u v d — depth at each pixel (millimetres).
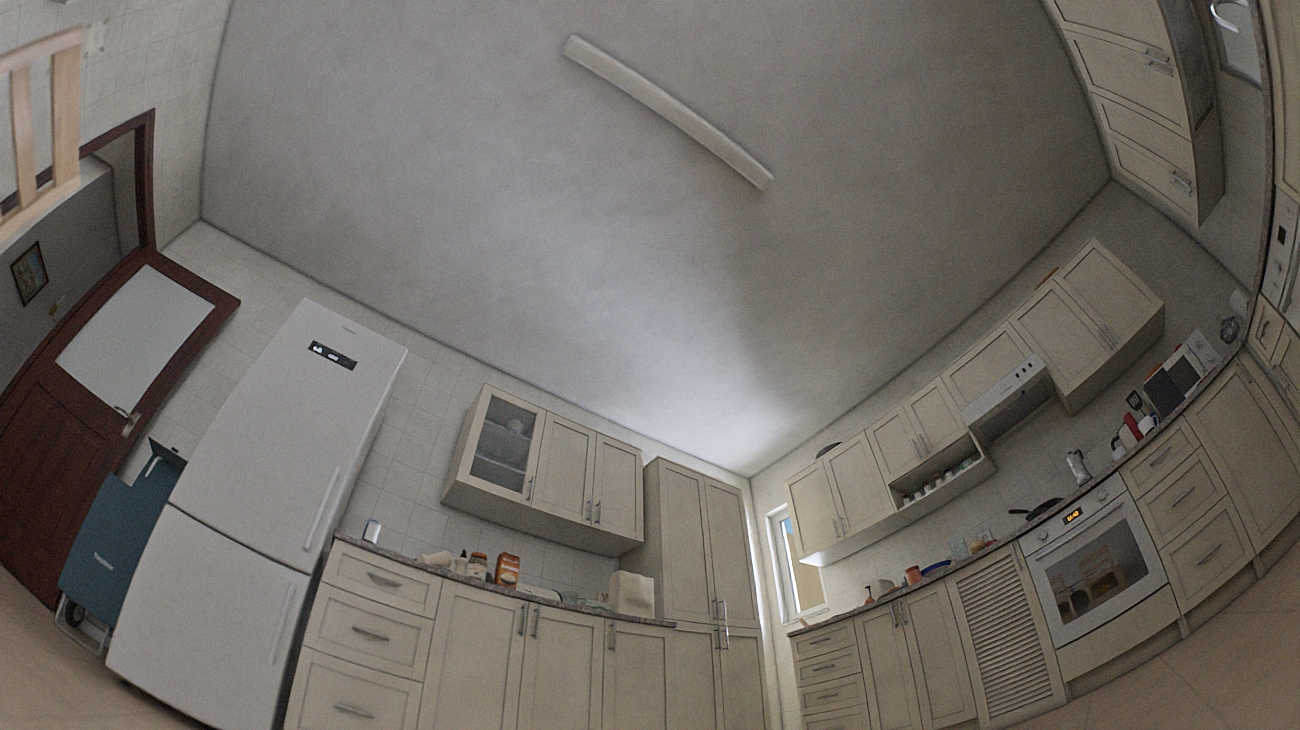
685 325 2834
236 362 1880
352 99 1764
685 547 2512
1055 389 1838
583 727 1373
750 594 2552
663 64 1748
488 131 1968
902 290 2580
